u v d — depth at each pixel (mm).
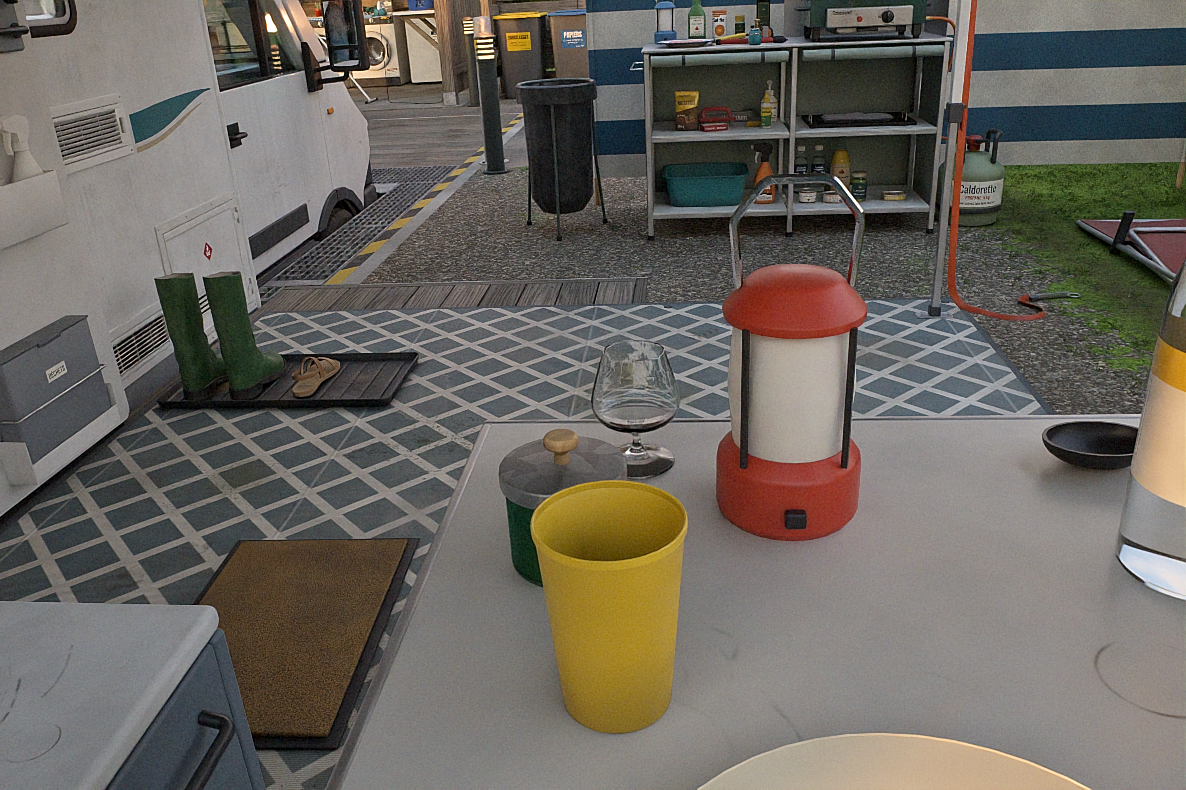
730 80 4295
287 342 3164
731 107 4346
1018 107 4509
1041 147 4575
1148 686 489
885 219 4305
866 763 430
